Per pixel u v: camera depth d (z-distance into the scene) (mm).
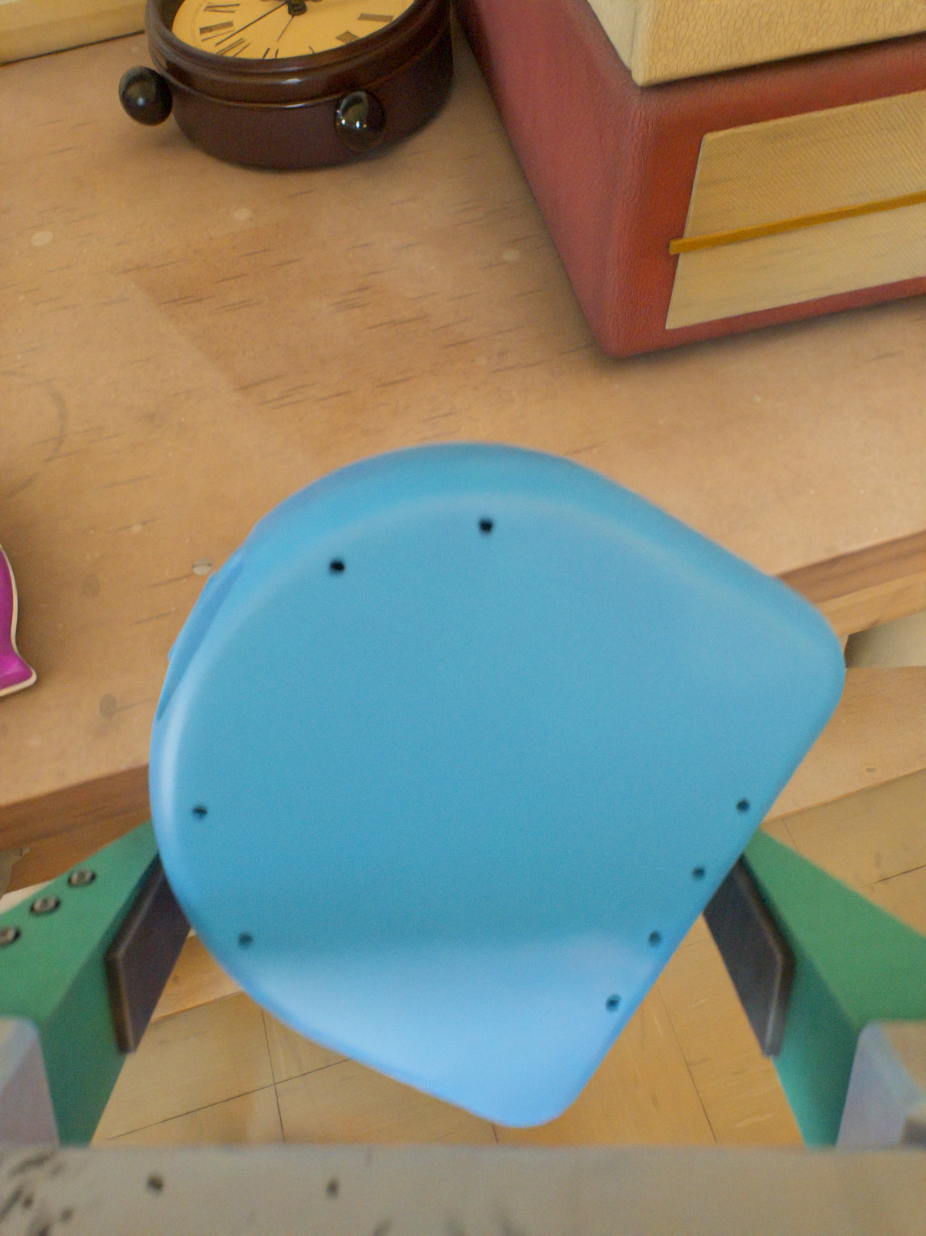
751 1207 59
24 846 320
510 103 321
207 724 94
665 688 98
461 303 314
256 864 98
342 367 302
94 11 402
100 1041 98
